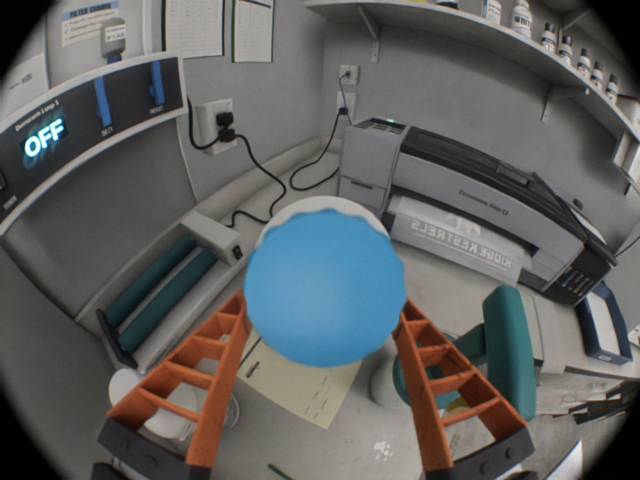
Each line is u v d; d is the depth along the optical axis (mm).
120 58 106
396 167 371
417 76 541
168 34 172
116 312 208
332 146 859
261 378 241
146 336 213
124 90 122
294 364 262
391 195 435
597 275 183
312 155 823
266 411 206
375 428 191
